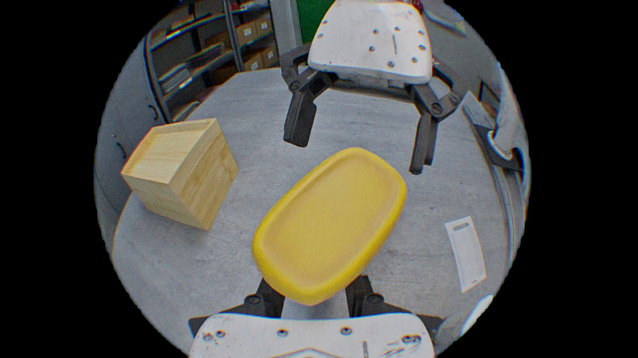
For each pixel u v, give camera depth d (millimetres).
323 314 263
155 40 632
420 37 113
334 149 501
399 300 259
